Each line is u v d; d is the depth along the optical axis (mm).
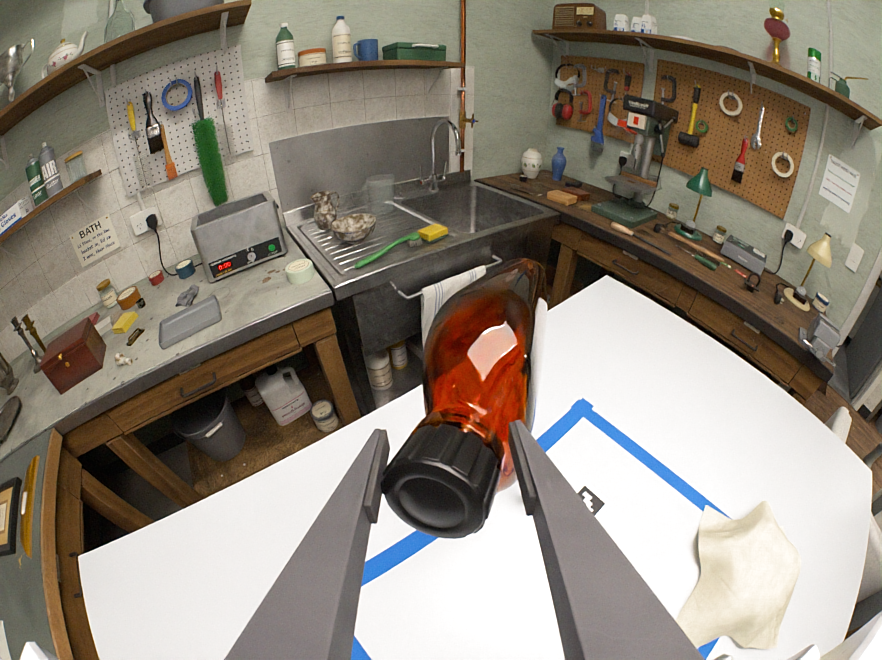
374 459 91
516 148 1765
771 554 255
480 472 80
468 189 1608
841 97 323
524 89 1543
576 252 1441
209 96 761
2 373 411
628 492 474
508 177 1759
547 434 579
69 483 417
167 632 239
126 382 577
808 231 812
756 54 626
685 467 492
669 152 1258
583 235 1323
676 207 1332
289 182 1156
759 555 267
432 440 85
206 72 700
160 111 673
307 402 1365
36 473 310
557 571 54
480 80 1371
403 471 80
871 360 1146
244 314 779
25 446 346
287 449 1235
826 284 798
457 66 1105
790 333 703
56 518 302
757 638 186
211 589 326
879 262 493
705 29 750
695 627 254
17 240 448
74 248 666
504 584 378
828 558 228
